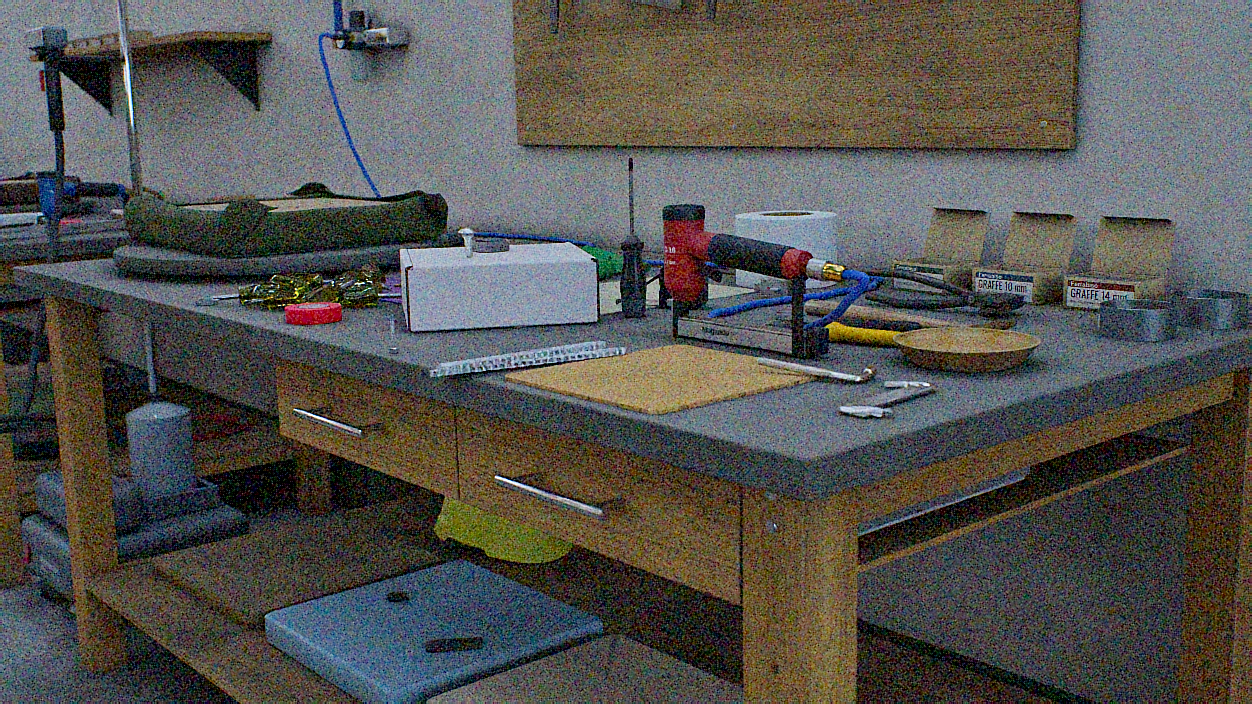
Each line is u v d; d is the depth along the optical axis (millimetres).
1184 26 1699
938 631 2133
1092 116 1812
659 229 2517
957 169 1990
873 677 2027
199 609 2369
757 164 2301
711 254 1481
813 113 2166
